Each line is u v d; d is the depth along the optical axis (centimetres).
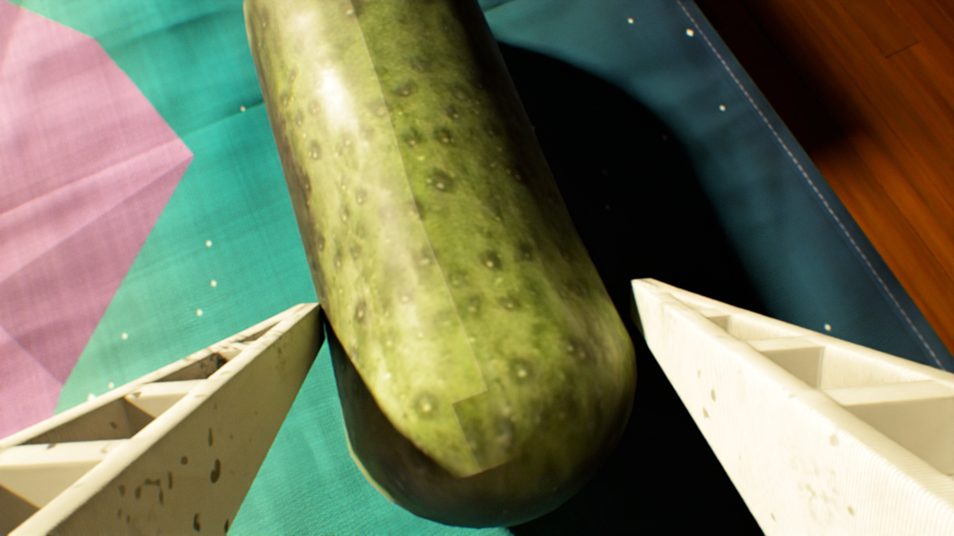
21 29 17.0
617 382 9.5
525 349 8.8
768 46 105.2
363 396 9.5
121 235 15.0
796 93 102.2
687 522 12.9
